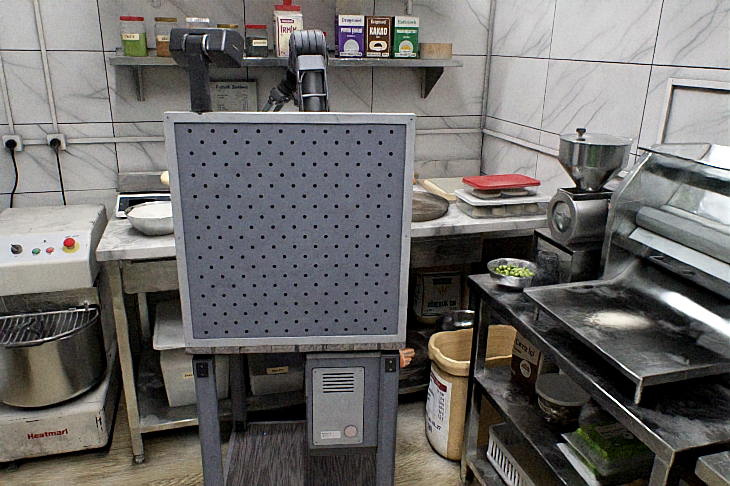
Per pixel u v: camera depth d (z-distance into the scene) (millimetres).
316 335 1473
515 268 1846
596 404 1831
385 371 1535
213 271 1394
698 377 1342
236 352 1468
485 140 3049
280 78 2696
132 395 2155
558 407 1731
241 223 1360
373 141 1319
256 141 1299
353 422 1603
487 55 2920
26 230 2210
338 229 1383
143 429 2214
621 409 1230
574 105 2315
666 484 1161
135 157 2636
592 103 2209
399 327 1480
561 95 2392
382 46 2624
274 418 2546
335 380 1554
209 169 1312
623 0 2013
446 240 2272
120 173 2619
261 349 1471
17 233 2175
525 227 2354
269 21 2603
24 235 2169
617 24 2049
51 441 2175
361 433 1617
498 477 1982
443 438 2264
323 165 1329
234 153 1304
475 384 1971
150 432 2442
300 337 1468
